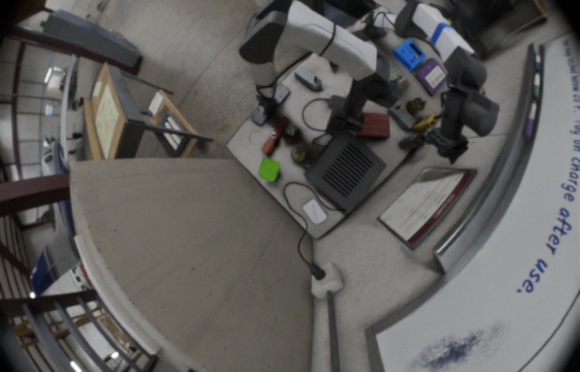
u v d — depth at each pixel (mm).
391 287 230
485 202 103
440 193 270
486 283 71
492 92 175
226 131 1383
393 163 524
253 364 141
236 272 276
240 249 336
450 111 175
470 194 185
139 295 113
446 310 101
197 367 107
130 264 129
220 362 118
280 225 604
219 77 1287
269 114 563
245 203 518
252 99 1281
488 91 196
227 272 259
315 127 558
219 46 1211
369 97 291
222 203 413
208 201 370
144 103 1529
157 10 1162
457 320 77
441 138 224
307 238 722
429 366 60
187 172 377
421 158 455
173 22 1199
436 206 260
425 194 321
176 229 236
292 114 563
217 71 1277
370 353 135
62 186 227
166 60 1345
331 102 501
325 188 511
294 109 558
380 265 302
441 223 225
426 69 374
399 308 179
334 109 370
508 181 89
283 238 541
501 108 136
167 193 272
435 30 119
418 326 118
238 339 165
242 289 253
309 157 584
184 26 1199
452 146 205
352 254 427
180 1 1087
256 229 453
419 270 204
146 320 99
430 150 426
